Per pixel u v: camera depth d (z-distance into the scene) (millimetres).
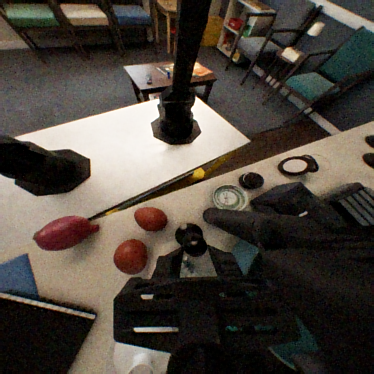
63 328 191
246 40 1645
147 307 99
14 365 173
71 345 186
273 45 1653
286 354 137
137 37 2108
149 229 224
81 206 346
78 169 377
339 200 286
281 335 88
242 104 1811
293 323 89
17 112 1369
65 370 177
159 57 2059
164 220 236
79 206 345
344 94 1484
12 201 333
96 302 216
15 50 1762
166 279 118
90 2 1635
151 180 396
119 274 234
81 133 436
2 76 1549
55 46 1879
